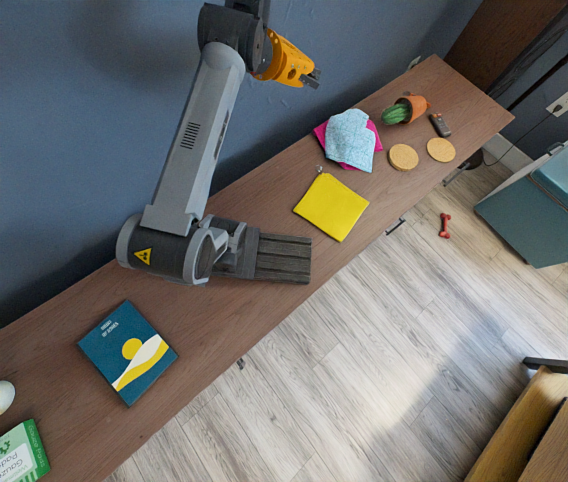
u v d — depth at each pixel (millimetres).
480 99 1058
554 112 1414
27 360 622
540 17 919
